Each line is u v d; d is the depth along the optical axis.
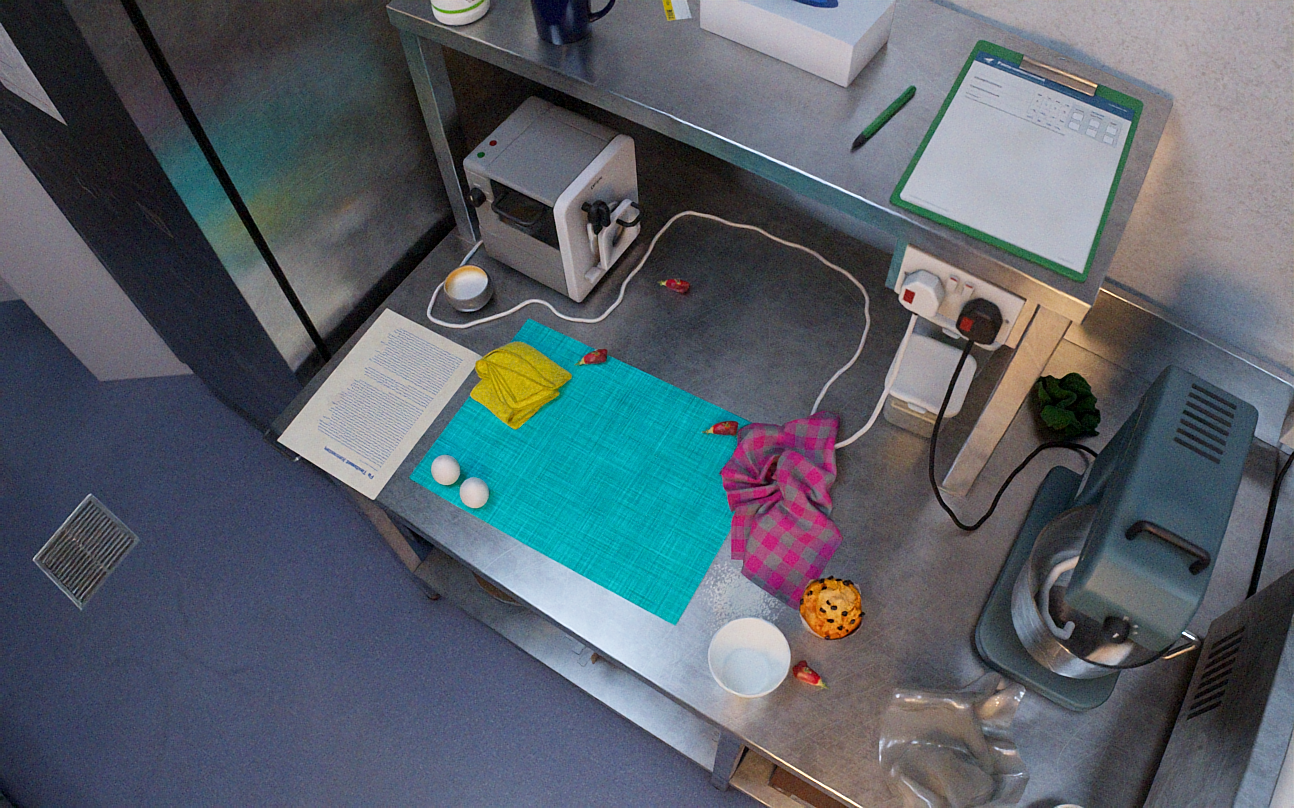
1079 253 0.928
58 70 1.001
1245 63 0.981
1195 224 1.198
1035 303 0.967
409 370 1.480
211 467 2.407
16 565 2.257
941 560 1.287
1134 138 1.025
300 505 2.342
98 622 2.173
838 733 1.166
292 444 1.414
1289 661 0.916
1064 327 0.954
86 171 1.298
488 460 1.389
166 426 2.479
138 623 2.173
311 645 2.144
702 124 1.043
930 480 1.263
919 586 1.268
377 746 2.016
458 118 1.399
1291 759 0.901
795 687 1.201
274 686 2.090
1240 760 0.881
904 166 1.002
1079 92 1.061
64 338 2.364
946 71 1.087
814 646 1.229
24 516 2.335
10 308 2.734
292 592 2.216
